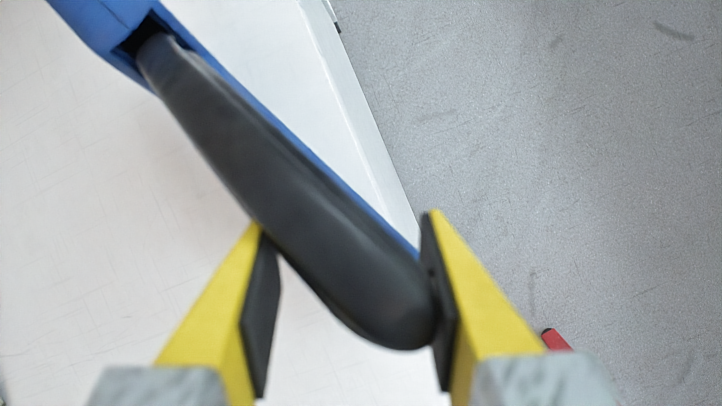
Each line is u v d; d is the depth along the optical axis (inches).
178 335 2.71
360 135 19.50
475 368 2.55
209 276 12.38
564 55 44.28
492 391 2.21
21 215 12.90
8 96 12.67
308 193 3.40
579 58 44.15
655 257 44.79
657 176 44.18
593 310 45.85
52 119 12.56
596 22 43.68
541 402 2.11
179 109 4.35
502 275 46.57
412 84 46.07
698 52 42.77
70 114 12.48
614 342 45.85
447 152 46.23
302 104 11.77
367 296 3.02
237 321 2.91
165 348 2.62
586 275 45.67
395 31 45.84
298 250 3.27
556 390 2.16
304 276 3.28
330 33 29.38
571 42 44.11
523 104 45.08
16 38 12.51
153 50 5.34
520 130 45.31
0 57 12.61
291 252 3.30
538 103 44.92
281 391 12.42
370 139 25.07
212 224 12.26
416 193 46.86
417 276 3.28
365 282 3.04
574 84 44.40
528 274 46.29
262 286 3.38
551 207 45.55
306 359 12.27
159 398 2.16
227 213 12.19
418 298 3.02
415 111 46.25
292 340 12.27
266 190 3.51
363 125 24.08
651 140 43.98
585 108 44.46
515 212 45.97
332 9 42.15
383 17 45.85
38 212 12.83
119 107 12.30
